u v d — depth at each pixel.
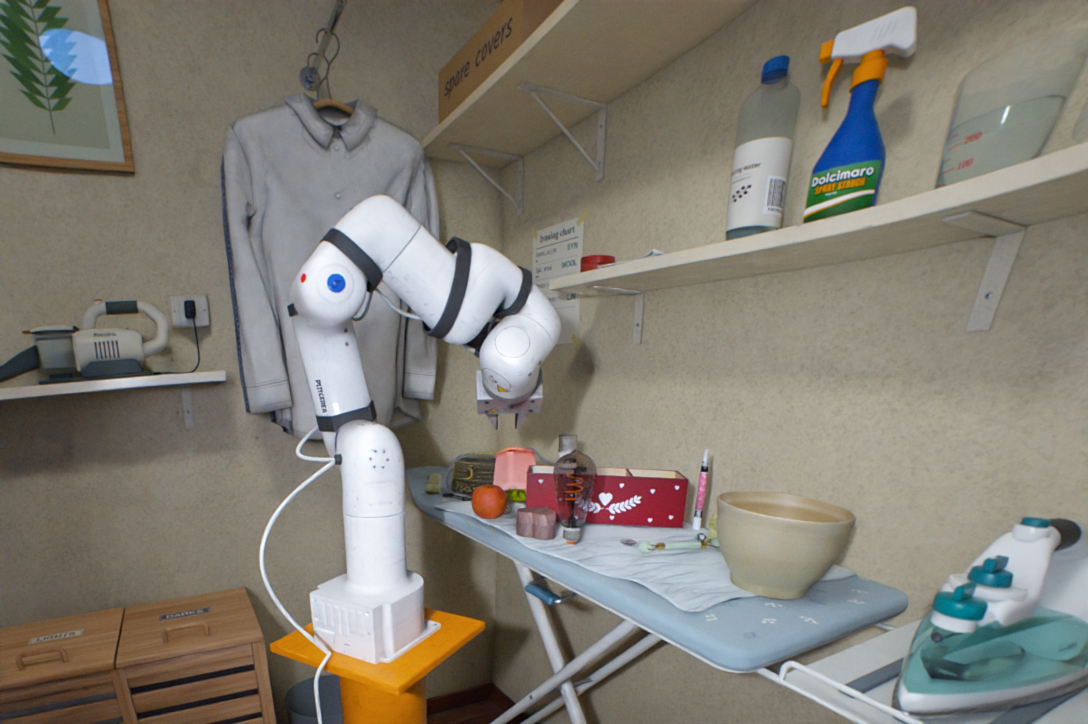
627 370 1.177
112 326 1.196
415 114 1.285
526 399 0.774
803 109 0.729
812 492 0.848
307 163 1.093
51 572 1.326
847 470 0.787
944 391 0.650
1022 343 0.576
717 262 0.775
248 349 1.167
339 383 0.726
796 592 0.620
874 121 0.598
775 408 0.879
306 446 1.492
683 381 1.046
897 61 0.629
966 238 0.593
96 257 1.131
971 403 0.627
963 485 0.650
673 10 0.770
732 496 0.693
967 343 0.619
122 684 1.090
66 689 1.046
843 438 0.783
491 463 1.158
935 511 0.685
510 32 0.931
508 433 1.669
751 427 0.929
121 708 1.105
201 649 1.132
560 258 1.289
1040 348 0.564
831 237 0.606
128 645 1.137
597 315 1.223
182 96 1.084
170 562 1.448
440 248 0.591
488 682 2.054
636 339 1.127
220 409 1.367
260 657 1.198
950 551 0.677
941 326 0.639
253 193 1.074
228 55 1.089
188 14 1.038
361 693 0.752
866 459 0.758
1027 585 0.402
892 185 0.655
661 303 1.050
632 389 1.176
